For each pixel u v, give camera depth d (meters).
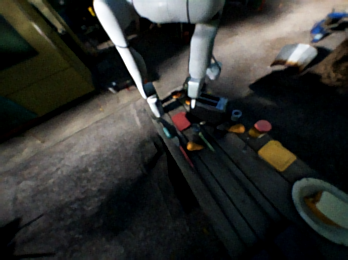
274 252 0.455
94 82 2.733
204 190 0.616
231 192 0.588
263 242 0.475
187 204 1.184
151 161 1.382
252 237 0.489
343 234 0.439
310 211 0.495
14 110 2.104
